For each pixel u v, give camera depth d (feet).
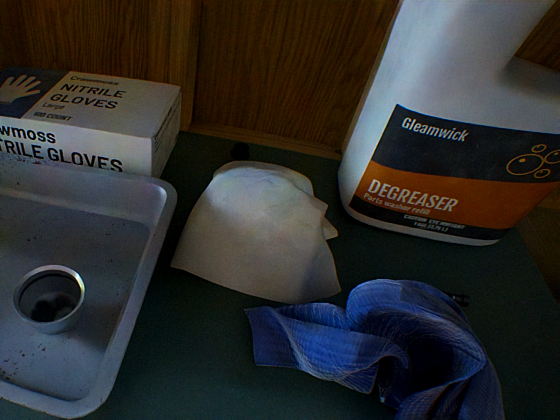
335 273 1.129
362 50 2.140
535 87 0.865
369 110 1.156
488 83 0.849
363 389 0.882
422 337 0.886
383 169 1.107
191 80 2.469
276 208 1.071
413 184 1.092
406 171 1.073
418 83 0.912
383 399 0.859
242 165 1.284
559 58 1.875
